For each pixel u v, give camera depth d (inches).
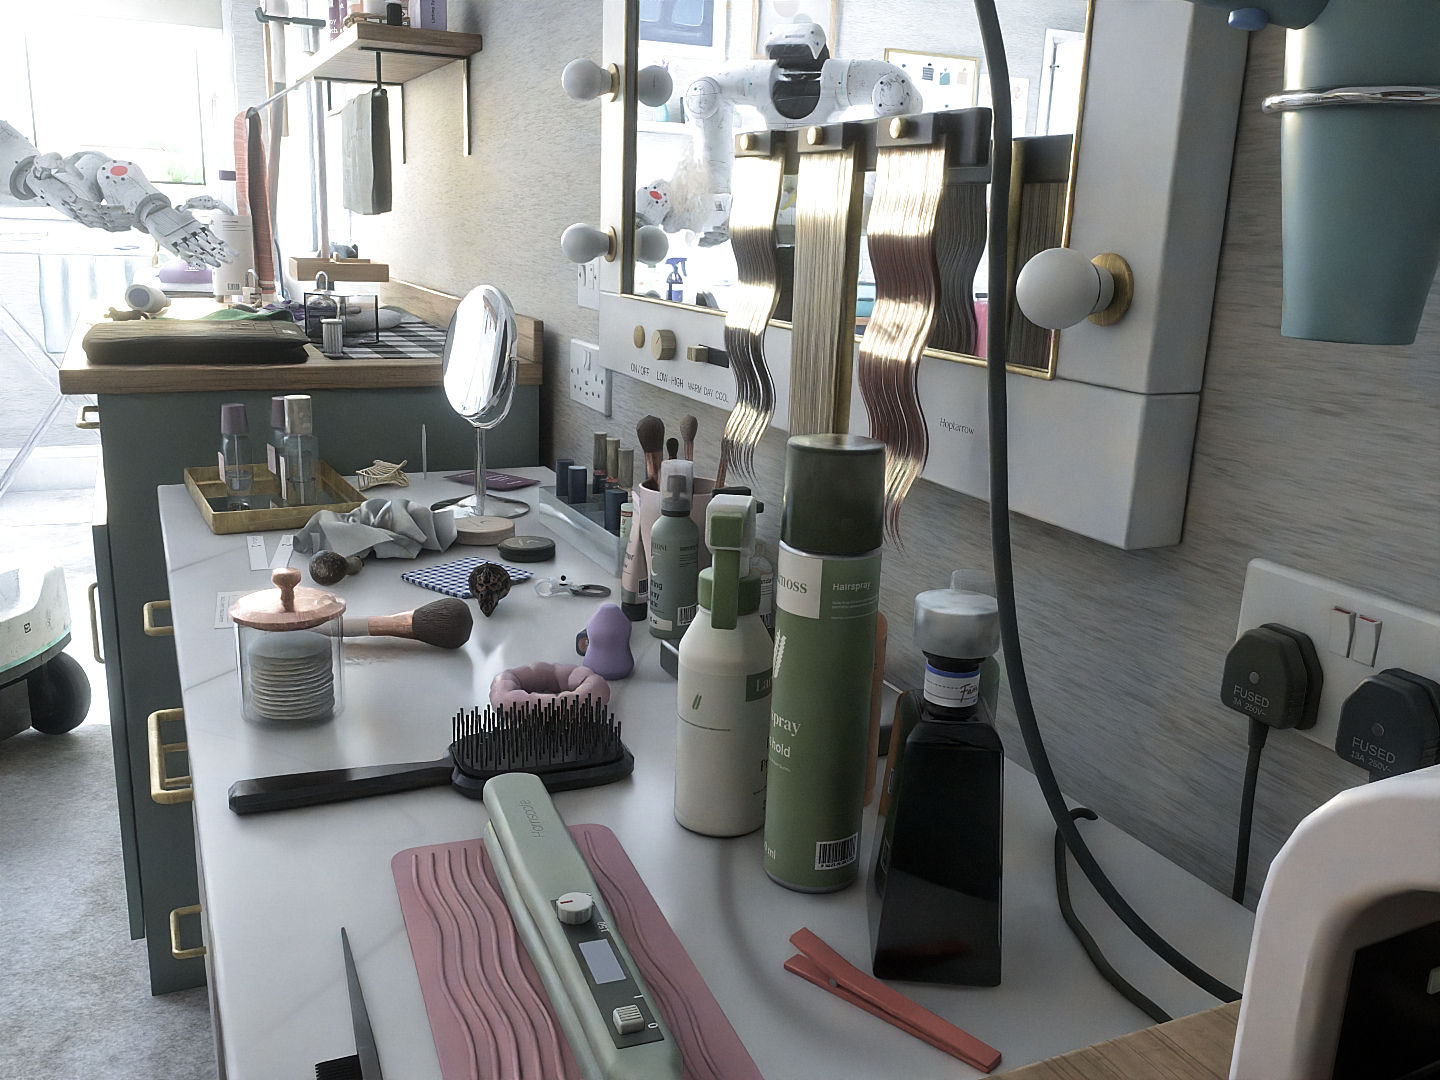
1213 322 27.45
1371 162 18.96
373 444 67.56
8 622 93.34
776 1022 21.78
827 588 24.25
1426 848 9.84
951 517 36.95
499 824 25.03
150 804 67.35
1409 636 23.33
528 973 22.73
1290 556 26.06
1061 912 25.53
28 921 76.90
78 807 91.52
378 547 49.33
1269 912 11.22
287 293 132.08
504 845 24.41
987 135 26.98
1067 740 32.95
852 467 23.70
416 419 68.20
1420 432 23.20
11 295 182.15
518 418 70.60
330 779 29.29
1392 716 22.82
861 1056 20.97
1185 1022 13.18
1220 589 27.84
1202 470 28.05
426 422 68.47
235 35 185.90
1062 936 24.78
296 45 164.94
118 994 70.16
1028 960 23.92
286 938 23.74
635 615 43.10
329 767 31.06
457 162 87.65
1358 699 23.45
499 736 29.81
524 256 74.61
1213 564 27.97
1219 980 23.50
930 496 37.86
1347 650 24.53
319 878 25.91
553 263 69.63
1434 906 11.35
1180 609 28.97
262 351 64.97
